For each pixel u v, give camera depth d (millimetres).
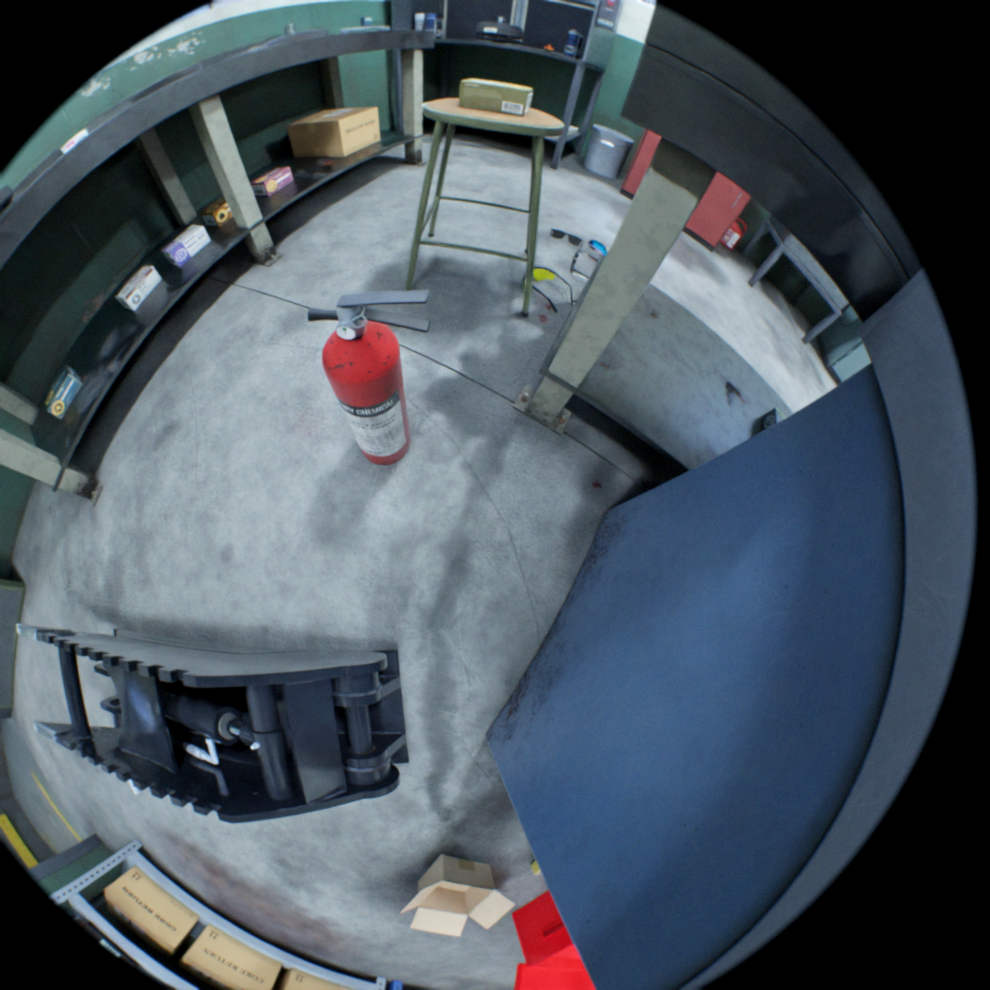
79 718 383
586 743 357
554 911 437
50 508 779
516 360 910
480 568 780
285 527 792
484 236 1057
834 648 104
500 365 904
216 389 882
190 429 851
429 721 697
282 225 1092
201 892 448
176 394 881
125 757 390
